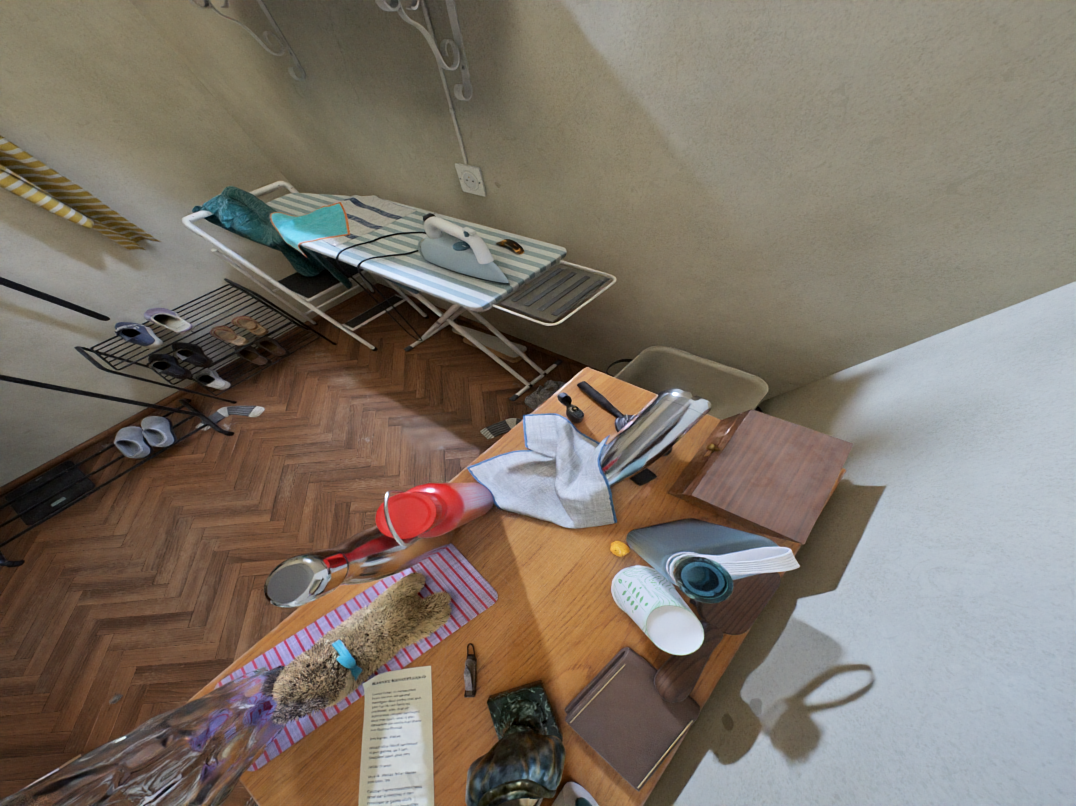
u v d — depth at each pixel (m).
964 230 0.449
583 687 0.351
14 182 0.854
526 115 0.604
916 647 0.259
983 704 0.210
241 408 1.597
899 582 0.308
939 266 0.502
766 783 0.264
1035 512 0.270
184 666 1.054
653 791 0.329
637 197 0.645
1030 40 0.304
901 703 0.240
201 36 0.833
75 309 1.138
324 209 0.997
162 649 1.083
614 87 0.498
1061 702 0.189
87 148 0.958
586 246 0.839
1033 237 0.422
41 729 0.991
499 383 1.590
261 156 1.236
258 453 1.466
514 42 0.508
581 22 0.448
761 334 0.818
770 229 0.575
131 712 0.999
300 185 1.329
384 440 1.459
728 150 0.499
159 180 1.101
